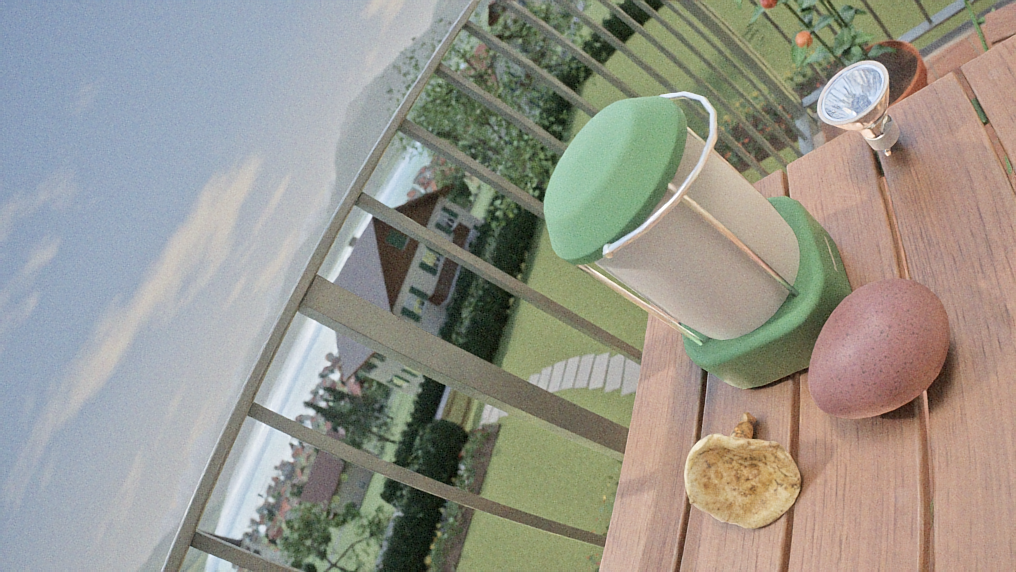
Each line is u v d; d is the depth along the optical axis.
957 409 0.164
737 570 0.226
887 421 0.194
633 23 0.854
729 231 0.210
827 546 0.190
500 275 0.503
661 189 0.197
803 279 0.231
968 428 0.156
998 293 0.165
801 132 1.142
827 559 0.186
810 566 0.192
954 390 0.169
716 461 0.240
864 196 0.264
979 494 0.139
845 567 0.176
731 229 0.217
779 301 0.236
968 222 0.192
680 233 0.214
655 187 0.197
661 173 0.196
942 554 0.141
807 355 0.240
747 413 0.266
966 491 0.145
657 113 0.209
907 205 0.232
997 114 0.190
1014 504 0.124
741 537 0.235
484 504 0.412
